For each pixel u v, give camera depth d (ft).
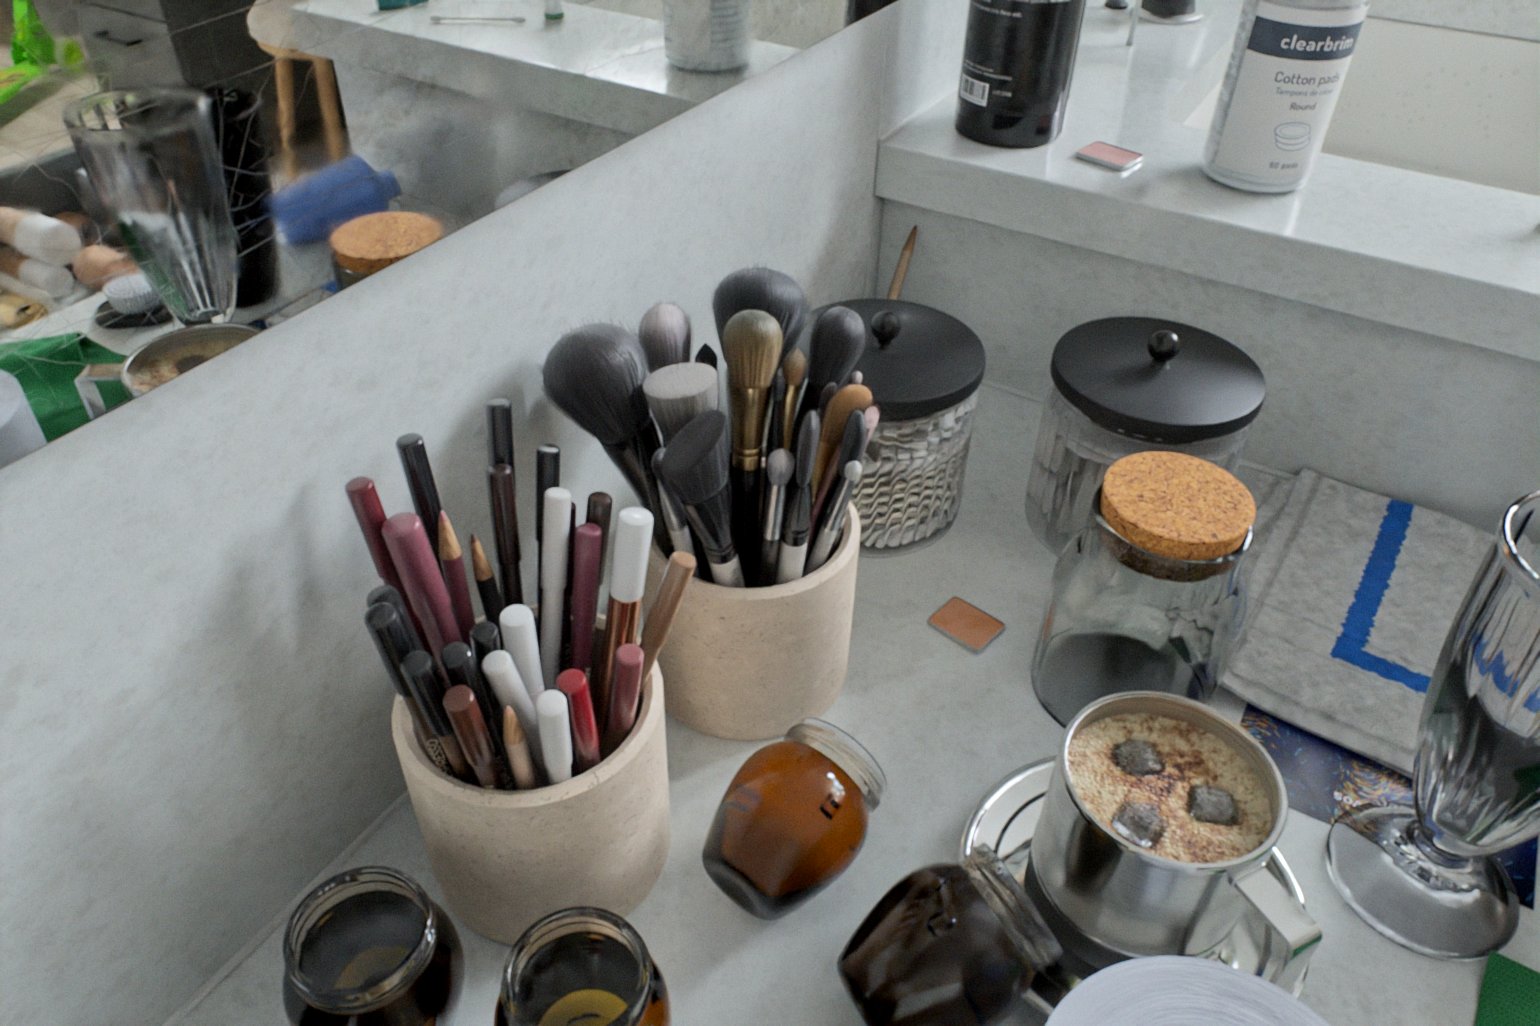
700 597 1.535
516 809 1.254
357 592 1.386
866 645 1.871
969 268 2.377
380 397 1.308
